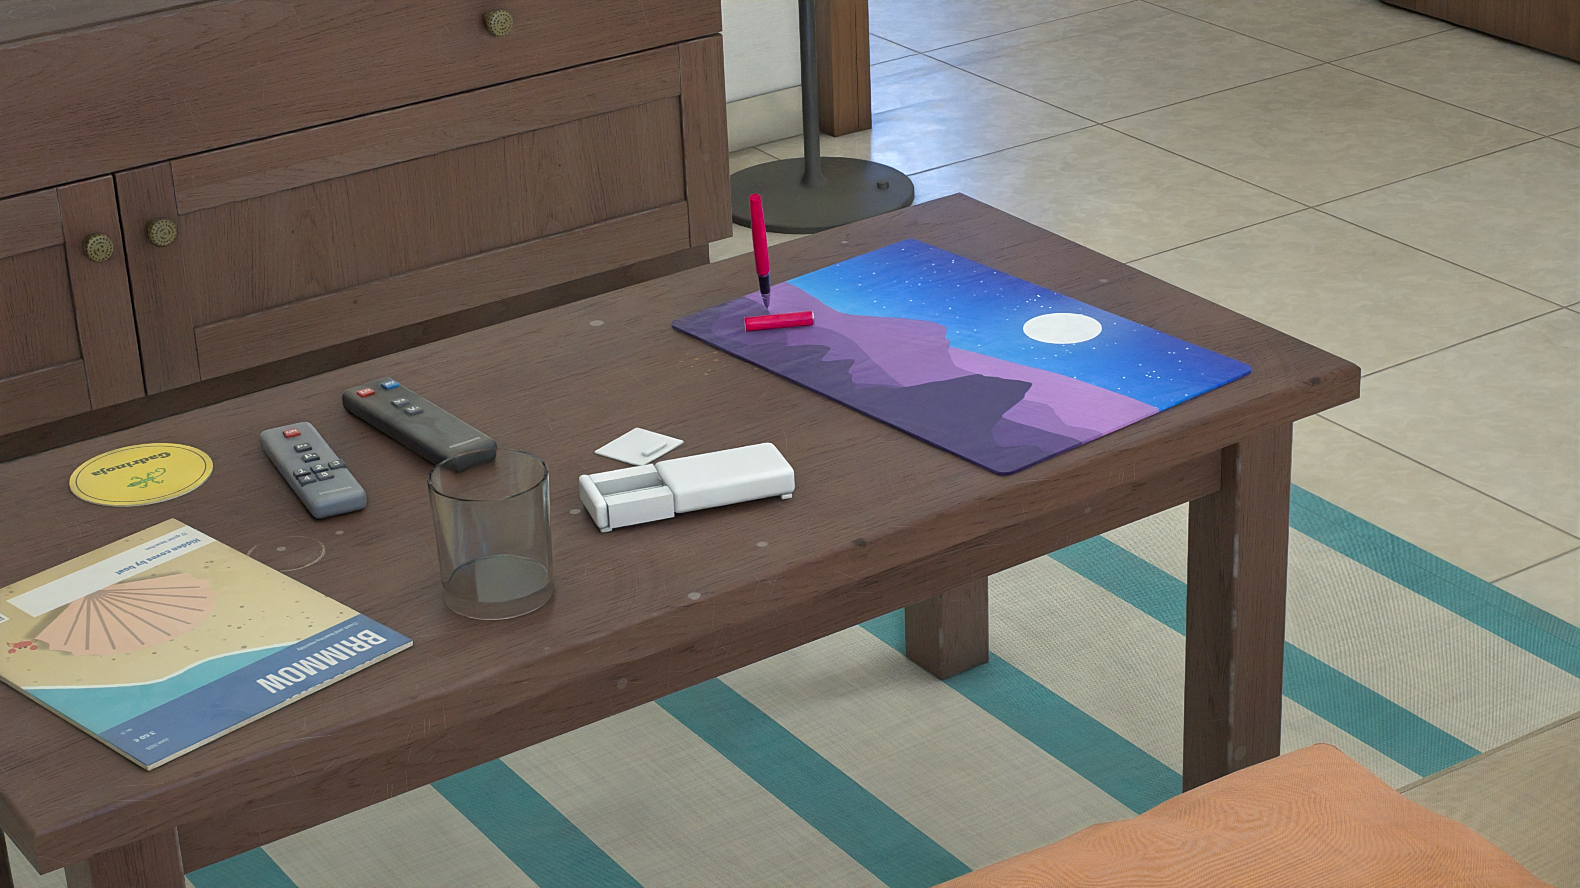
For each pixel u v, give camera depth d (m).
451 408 2.245
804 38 3.841
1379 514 3.012
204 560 2.013
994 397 2.215
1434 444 3.160
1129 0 4.742
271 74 3.217
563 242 3.512
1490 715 2.625
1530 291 3.544
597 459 2.149
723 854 2.468
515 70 3.391
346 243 3.352
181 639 1.909
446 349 2.353
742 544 2.013
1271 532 2.306
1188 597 2.358
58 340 3.191
